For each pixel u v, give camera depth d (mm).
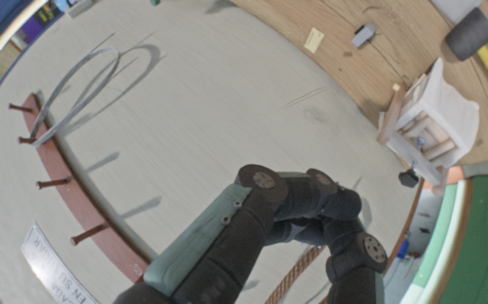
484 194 476
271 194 66
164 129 387
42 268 261
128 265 305
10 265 222
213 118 408
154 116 389
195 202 370
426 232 1445
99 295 287
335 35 338
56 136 338
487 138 151
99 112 369
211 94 418
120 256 306
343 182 429
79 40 392
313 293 365
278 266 368
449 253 569
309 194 79
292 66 470
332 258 85
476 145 187
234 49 453
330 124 454
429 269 663
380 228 425
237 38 462
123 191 349
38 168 313
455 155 179
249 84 438
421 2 139
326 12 305
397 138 250
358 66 356
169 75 412
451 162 186
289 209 73
